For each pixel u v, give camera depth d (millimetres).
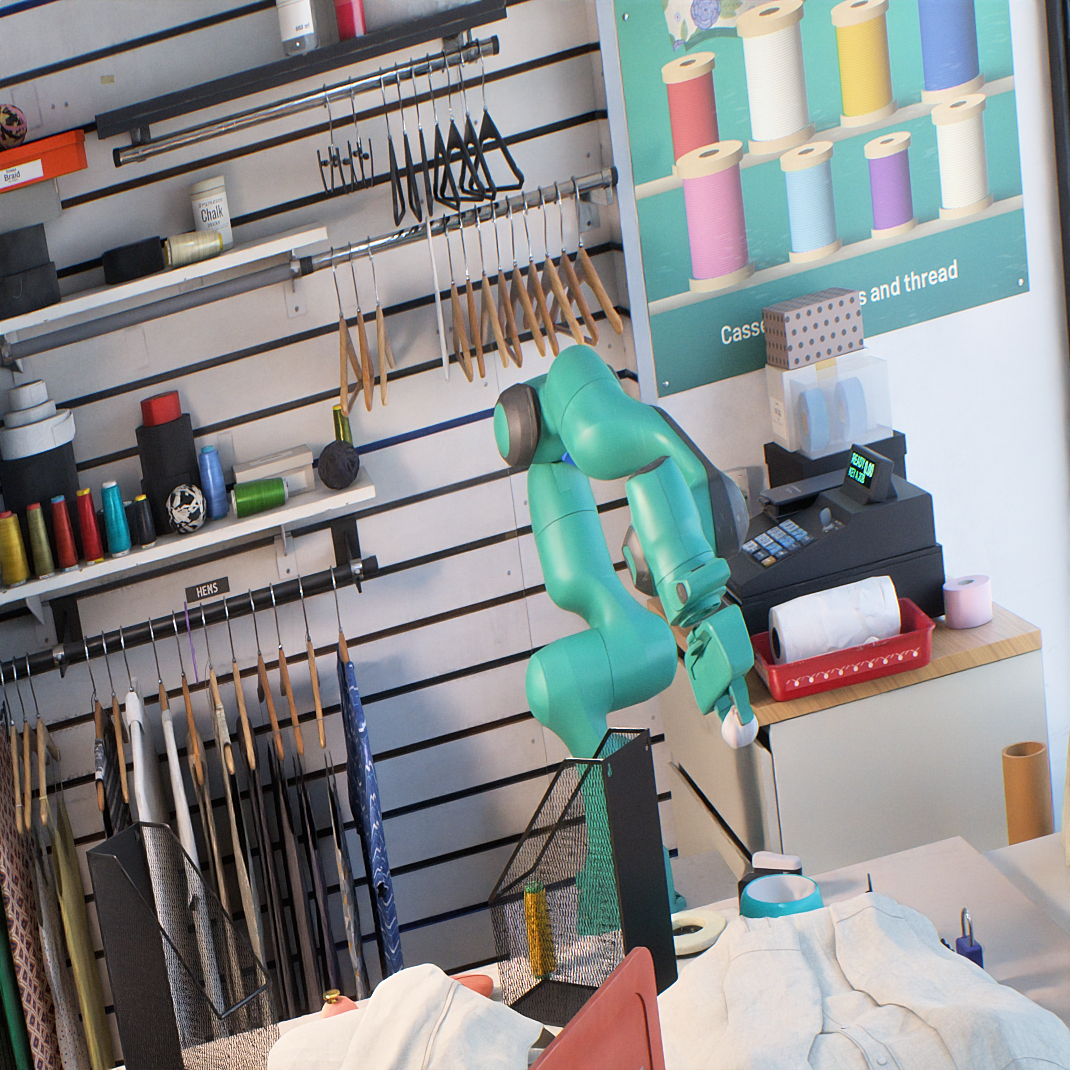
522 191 3790
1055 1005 2573
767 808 3321
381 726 4246
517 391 3189
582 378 3066
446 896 4328
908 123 3875
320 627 4199
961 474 4025
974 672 3274
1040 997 2602
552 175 4009
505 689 4232
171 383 4088
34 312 3829
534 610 4197
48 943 3907
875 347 3969
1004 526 4048
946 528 4048
